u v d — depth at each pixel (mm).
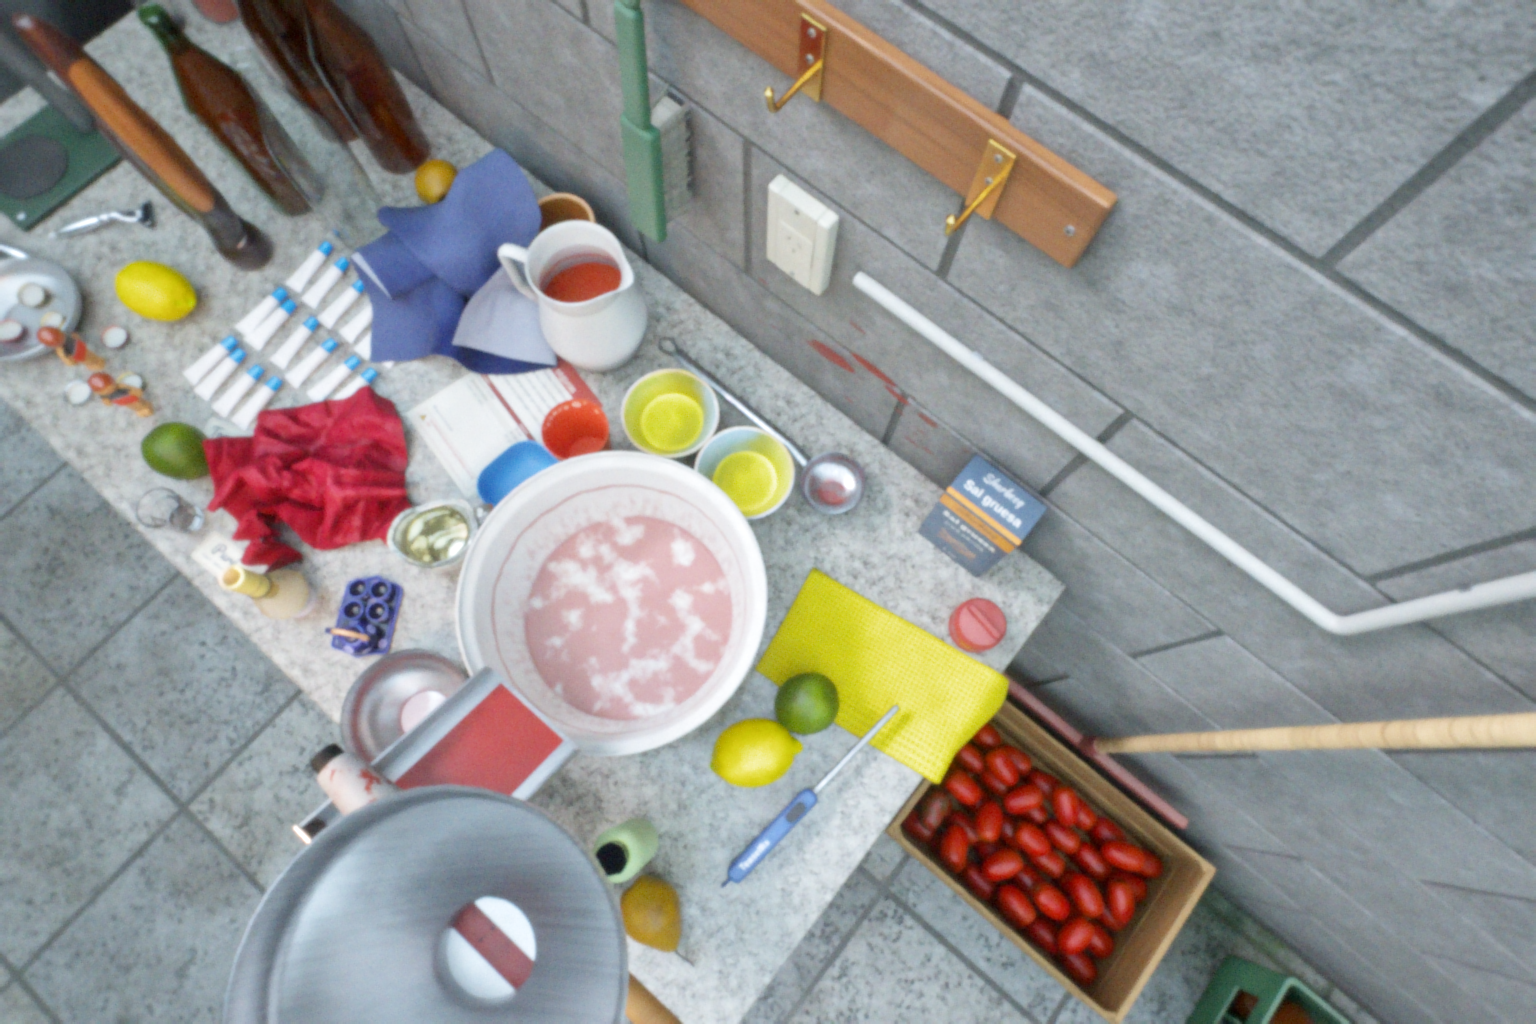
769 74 651
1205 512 710
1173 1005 1604
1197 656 929
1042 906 1513
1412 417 496
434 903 585
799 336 986
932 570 1016
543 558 990
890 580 1011
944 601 1005
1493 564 540
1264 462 613
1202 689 988
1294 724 898
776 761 885
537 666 965
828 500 1033
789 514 1032
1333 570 655
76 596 1775
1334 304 473
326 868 540
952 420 889
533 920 589
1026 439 816
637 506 994
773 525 1027
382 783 666
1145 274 550
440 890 584
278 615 935
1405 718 746
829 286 846
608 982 534
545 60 881
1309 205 438
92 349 1071
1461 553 557
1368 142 394
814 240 767
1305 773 974
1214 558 755
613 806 929
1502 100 349
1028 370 724
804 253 794
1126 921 1517
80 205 1132
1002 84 510
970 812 1651
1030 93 501
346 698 897
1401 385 484
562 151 1034
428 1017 566
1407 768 810
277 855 1639
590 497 962
